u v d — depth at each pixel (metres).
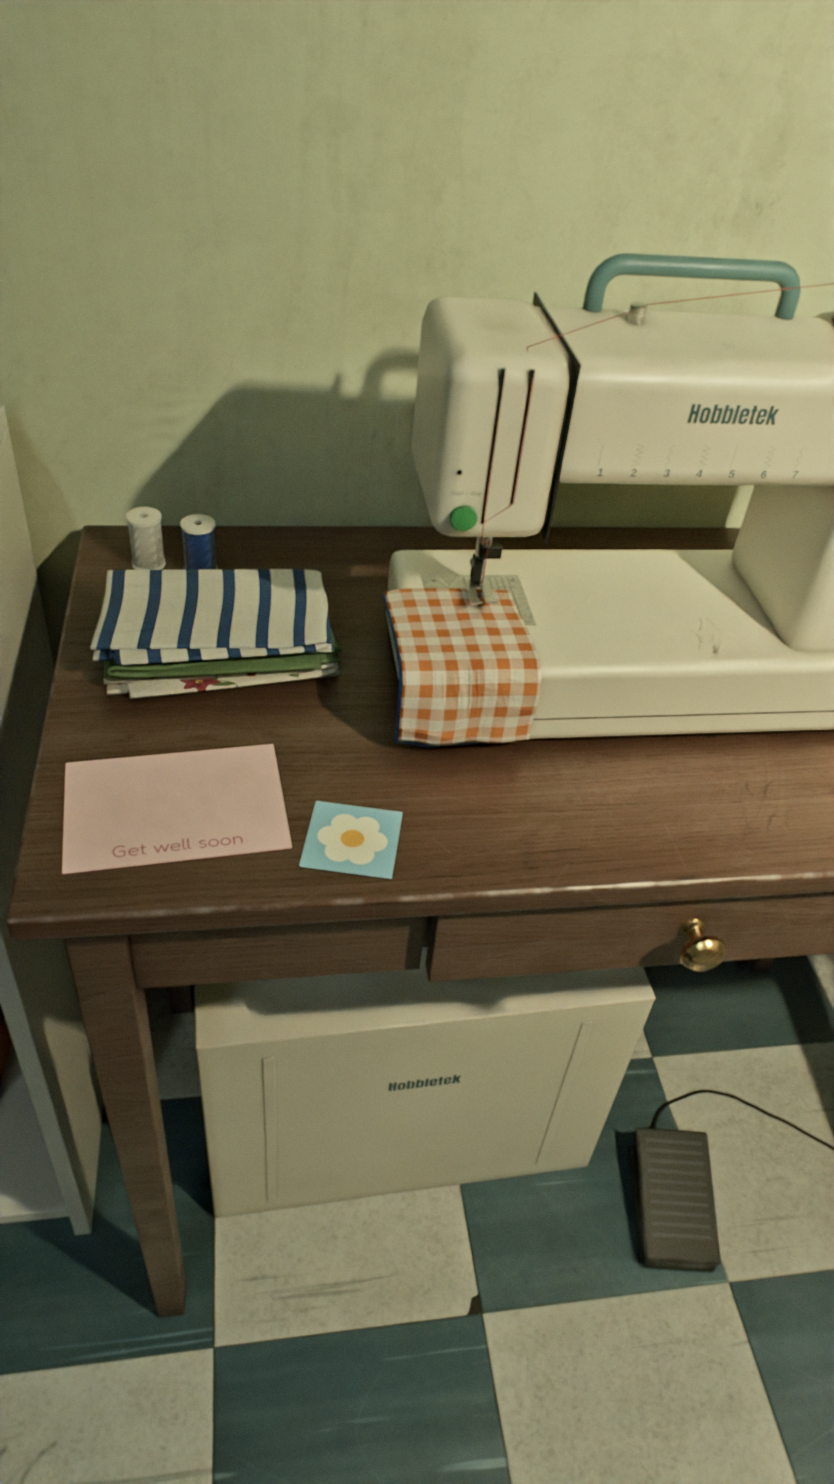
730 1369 1.162
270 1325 1.152
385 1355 1.140
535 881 0.700
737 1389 1.147
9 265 0.842
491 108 0.818
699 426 0.667
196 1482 1.039
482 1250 1.234
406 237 0.873
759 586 0.835
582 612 0.809
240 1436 1.072
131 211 0.829
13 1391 1.083
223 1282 1.181
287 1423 1.084
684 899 0.724
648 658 0.771
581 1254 1.241
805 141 0.868
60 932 0.650
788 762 0.816
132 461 0.970
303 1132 1.131
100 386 0.919
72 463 0.963
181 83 0.776
